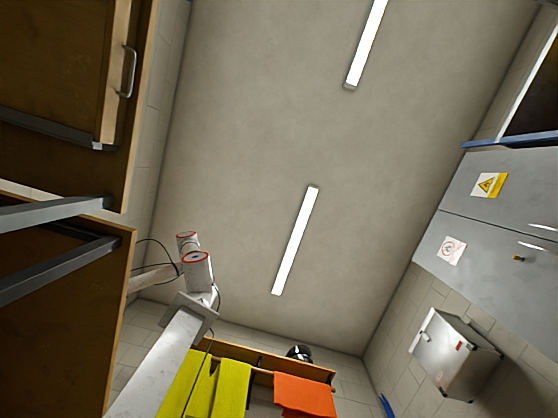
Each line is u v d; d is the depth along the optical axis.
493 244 1.216
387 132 2.131
